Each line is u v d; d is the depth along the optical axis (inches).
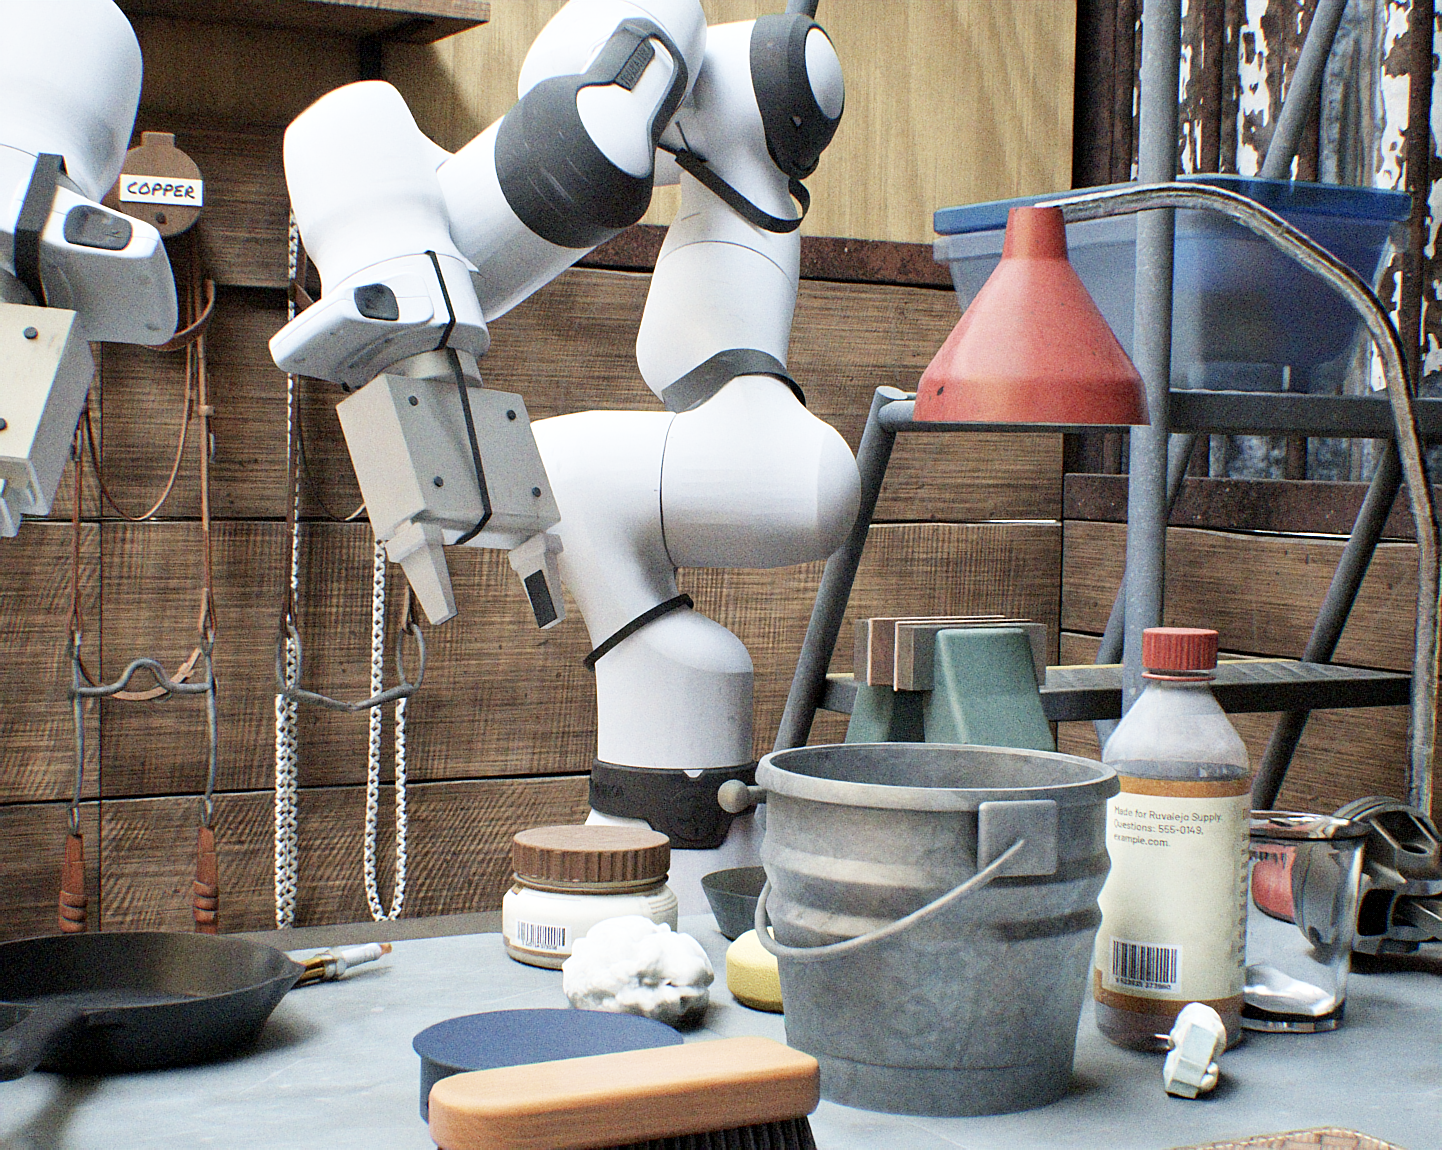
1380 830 49.92
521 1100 32.89
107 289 42.75
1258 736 105.67
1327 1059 42.68
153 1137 36.52
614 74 58.07
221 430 96.95
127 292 42.77
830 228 110.28
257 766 98.67
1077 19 119.39
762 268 69.58
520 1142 32.76
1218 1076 41.36
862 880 38.00
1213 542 108.09
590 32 62.41
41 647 93.97
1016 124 114.95
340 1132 36.98
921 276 112.68
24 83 43.52
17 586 93.37
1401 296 98.71
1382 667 99.01
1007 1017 38.40
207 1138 36.52
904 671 56.72
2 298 41.82
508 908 49.34
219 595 97.42
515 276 57.23
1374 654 99.40
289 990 46.41
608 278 104.90
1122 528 113.76
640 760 65.44
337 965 47.17
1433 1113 39.28
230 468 97.23
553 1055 37.39
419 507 51.66
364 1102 38.68
